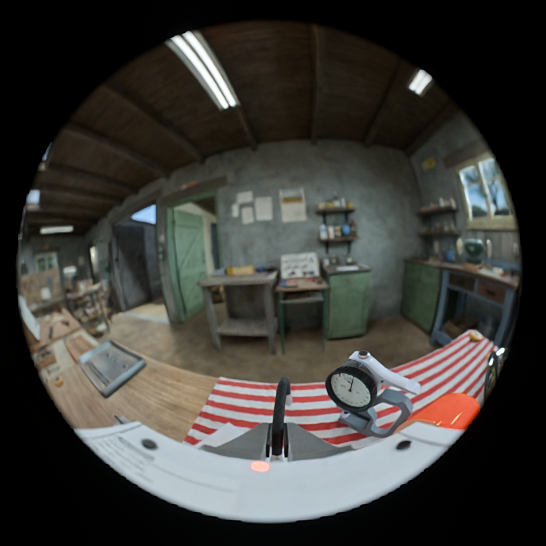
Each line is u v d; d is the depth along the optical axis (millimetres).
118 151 952
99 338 1490
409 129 929
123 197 2300
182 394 188
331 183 1804
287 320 2155
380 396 88
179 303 2506
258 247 2074
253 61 448
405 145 1316
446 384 84
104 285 2625
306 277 1783
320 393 188
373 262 1863
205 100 877
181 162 1957
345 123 1297
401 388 72
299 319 2128
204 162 2007
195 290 2993
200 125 1267
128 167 1493
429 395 92
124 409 106
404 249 1749
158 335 1997
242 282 1490
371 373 100
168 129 1070
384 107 737
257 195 1976
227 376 1267
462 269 632
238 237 2095
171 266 2380
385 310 1915
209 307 1622
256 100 1012
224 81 550
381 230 1782
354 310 1573
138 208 2320
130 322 2360
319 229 1923
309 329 2083
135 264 3379
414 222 1653
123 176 1640
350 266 1727
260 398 193
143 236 3615
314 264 1843
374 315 1953
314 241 1955
